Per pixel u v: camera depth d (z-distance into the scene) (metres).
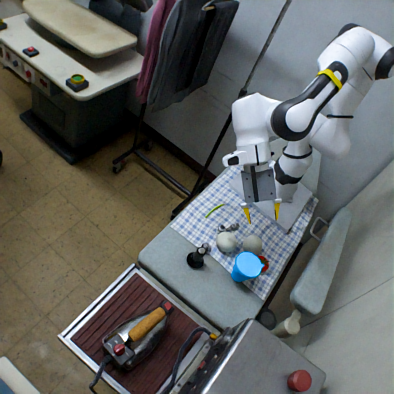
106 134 2.423
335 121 0.992
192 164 2.509
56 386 1.407
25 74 1.704
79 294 1.729
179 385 0.795
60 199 2.038
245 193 0.873
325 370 0.798
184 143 2.437
